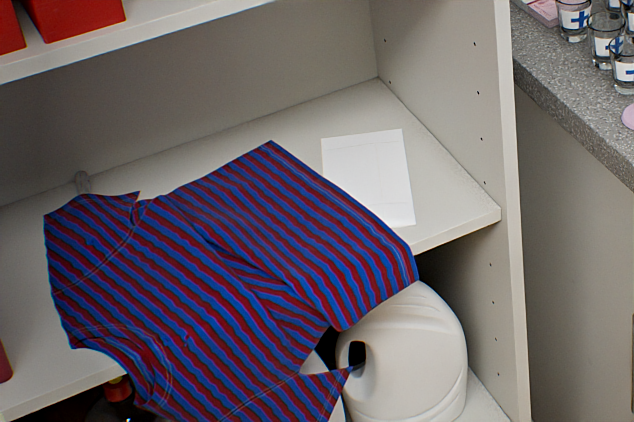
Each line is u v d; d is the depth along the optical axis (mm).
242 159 1648
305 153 1655
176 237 1501
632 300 1706
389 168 1614
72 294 1469
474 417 1788
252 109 1713
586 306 1843
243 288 1440
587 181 1704
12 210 1596
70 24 1182
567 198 1776
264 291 1452
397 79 1722
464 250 1718
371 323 1665
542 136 1779
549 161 1787
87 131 1611
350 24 1721
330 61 1735
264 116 1723
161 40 1598
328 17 1699
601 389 1896
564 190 1776
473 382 1838
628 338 1757
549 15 1728
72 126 1598
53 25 1174
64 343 1413
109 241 1527
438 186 1590
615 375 1836
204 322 1420
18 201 1609
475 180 1597
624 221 1649
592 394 1932
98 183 1629
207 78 1656
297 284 1450
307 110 1729
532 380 2135
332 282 1462
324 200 1573
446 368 1718
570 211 1782
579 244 1793
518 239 1576
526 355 1693
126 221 1553
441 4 1503
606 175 1650
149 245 1520
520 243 1581
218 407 1470
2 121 1550
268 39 1671
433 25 1546
